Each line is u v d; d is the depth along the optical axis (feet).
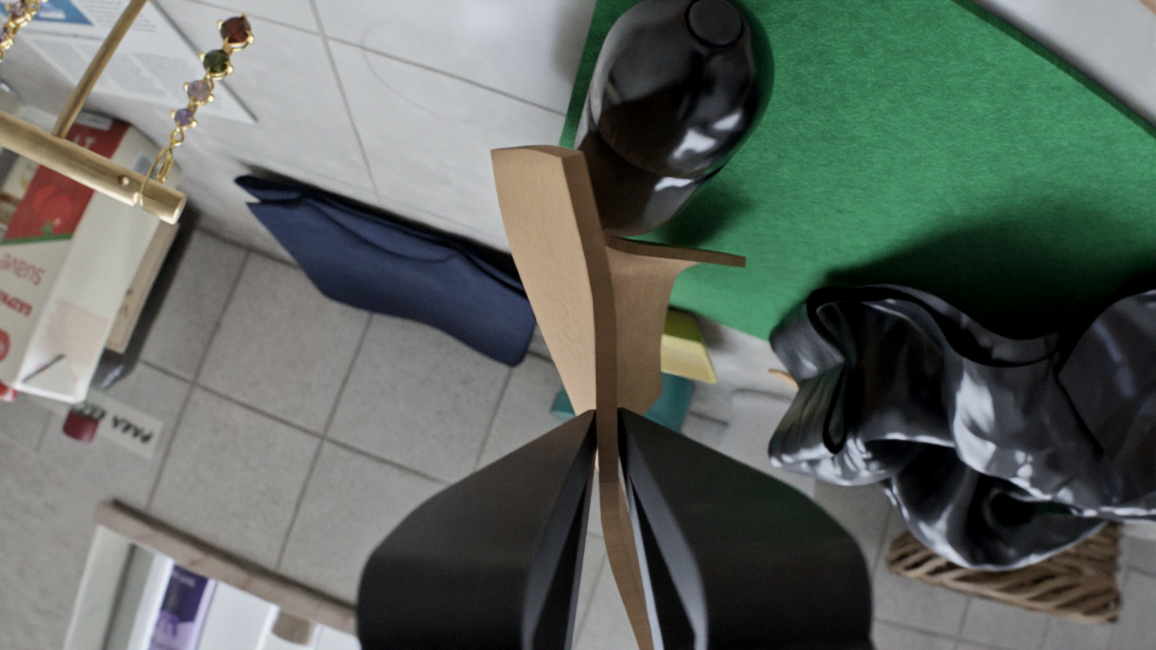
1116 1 0.311
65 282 1.176
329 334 2.110
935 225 0.630
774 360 1.335
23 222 1.181
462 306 1.624
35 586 1.840
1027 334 0.767
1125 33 0.329
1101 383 0.554
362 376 2.100
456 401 2.124
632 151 0.464
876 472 0.846
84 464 1.922
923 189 0.582
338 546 1.994
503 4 0.566
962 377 0.580
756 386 1.591
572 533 0.388
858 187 0.625
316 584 1.963
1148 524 1.513
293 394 2.061
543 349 2.054
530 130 0.781
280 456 2.021
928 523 0.902
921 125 0.500
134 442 1.959
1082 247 0.548
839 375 0.828
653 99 0.408
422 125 0.859
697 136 0.422
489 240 1.230
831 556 0.224
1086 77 0.379
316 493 2.015
